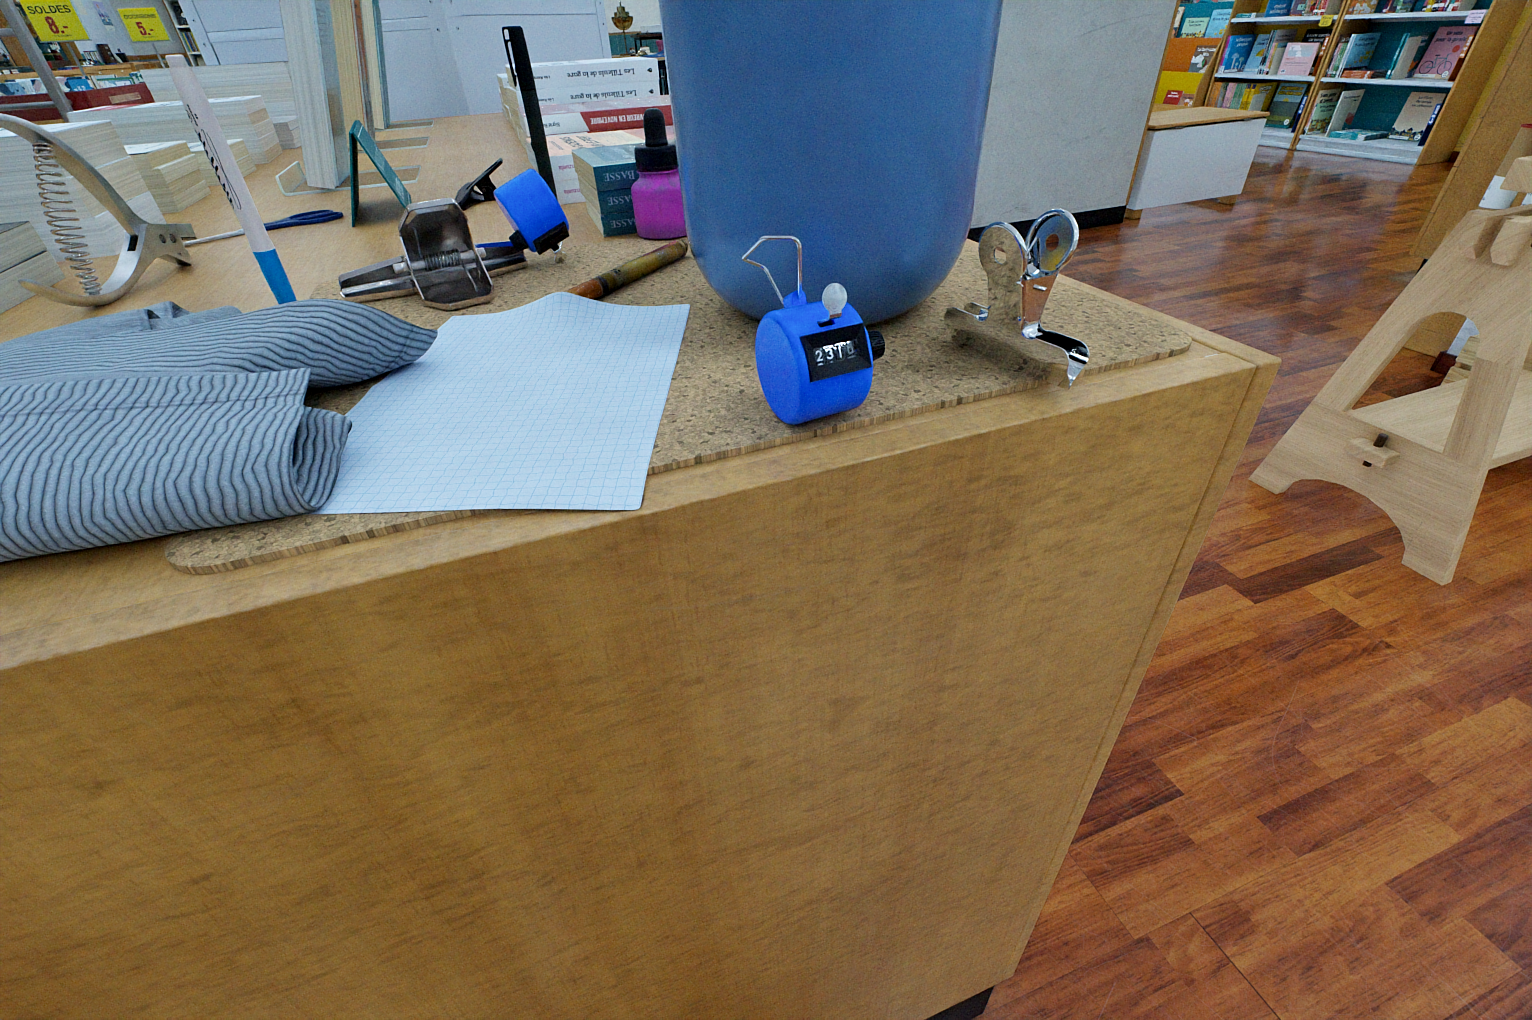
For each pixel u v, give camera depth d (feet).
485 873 1.047
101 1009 0.917
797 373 0.826
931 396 0.969
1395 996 2.593
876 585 0.998
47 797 0.716
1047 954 2.762
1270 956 2.720
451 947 1.124
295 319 0.971
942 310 1.251
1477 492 4.125
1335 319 8.026
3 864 0.742
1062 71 10.139
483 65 5.428
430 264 1.423
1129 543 1.171
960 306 1.264
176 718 0.719
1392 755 3.412
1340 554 4.654
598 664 0.889
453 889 1.041
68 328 1.094
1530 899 2.847
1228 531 4.910
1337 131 16.264
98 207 1.936
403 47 5.251
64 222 1.883
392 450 0.908
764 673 1.019
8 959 0.816
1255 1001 2.600
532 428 0.941
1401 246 10.204
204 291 1.612
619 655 0.894
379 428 0.962
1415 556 4.467
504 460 0.873
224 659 0.701
